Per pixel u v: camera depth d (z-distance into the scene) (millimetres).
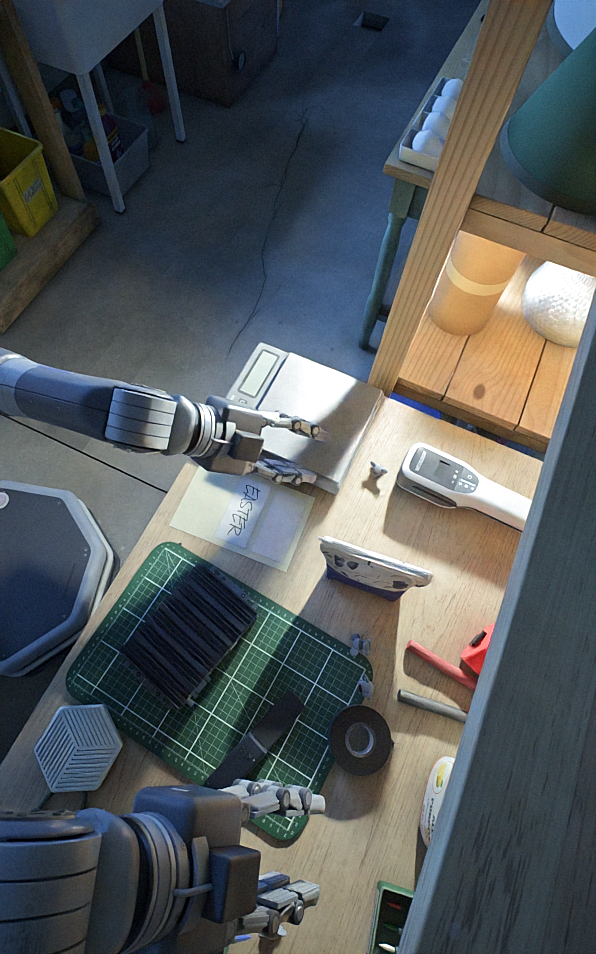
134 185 2277
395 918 592
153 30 2346
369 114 2519
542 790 216
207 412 590
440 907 199
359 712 659
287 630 714
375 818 632
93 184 2220
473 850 207
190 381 1880
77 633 1355
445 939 195
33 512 1398
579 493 270
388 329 774
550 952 195
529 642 240
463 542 776
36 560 1346
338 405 814
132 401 531
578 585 251
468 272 807
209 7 2158
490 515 754
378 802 639
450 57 1439
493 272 789
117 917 262
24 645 1262
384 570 657
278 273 2098
